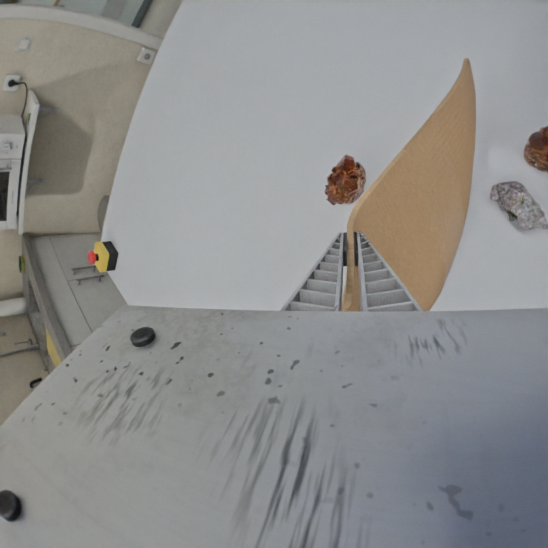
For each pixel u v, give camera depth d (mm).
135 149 707
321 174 419
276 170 463
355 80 362
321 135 408
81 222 1722
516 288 286
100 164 1568
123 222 783
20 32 695
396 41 314
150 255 714
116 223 811
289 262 474
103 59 1142
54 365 1243
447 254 276
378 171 370
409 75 317
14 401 1190
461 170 232
